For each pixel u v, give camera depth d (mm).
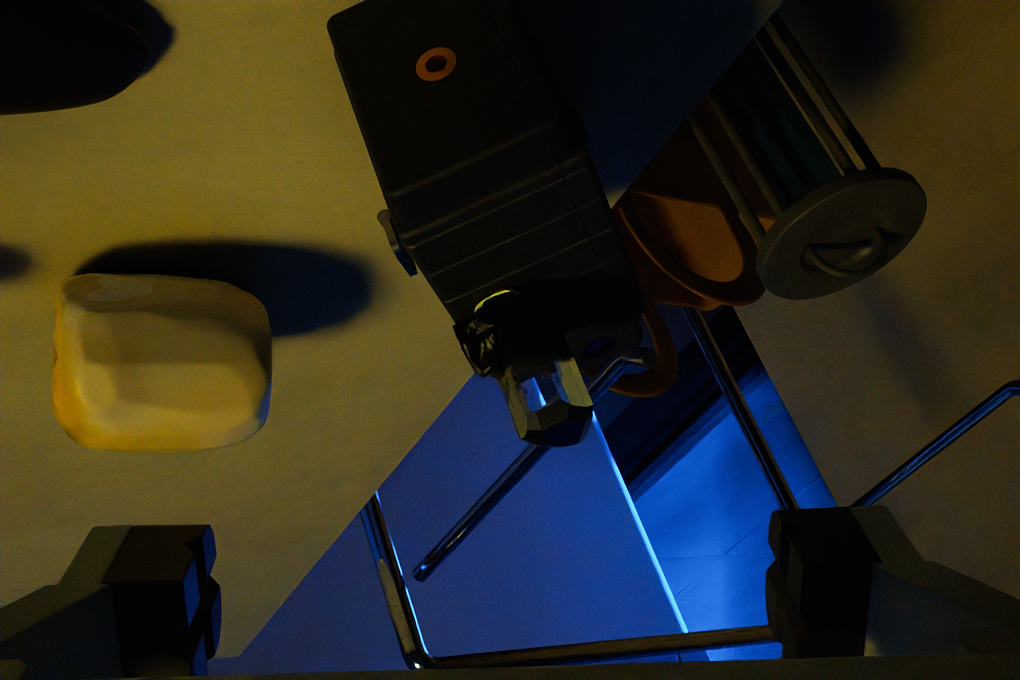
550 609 1350
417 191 337
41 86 371
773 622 165
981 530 1229
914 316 1308
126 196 449
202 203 464
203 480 623
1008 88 1240
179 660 150
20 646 135
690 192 863
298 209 484
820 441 1394
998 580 1211
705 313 1703
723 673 113
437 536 1329
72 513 607
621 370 621
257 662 1124
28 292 472
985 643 130
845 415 1369
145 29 393
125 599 147
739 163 931
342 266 522
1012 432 1210
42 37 356
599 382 629
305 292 528
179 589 147
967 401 1252
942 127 1297
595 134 507
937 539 1268
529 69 343
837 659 116
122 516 625
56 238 454
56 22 356
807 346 1418
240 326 463
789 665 115
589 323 414
